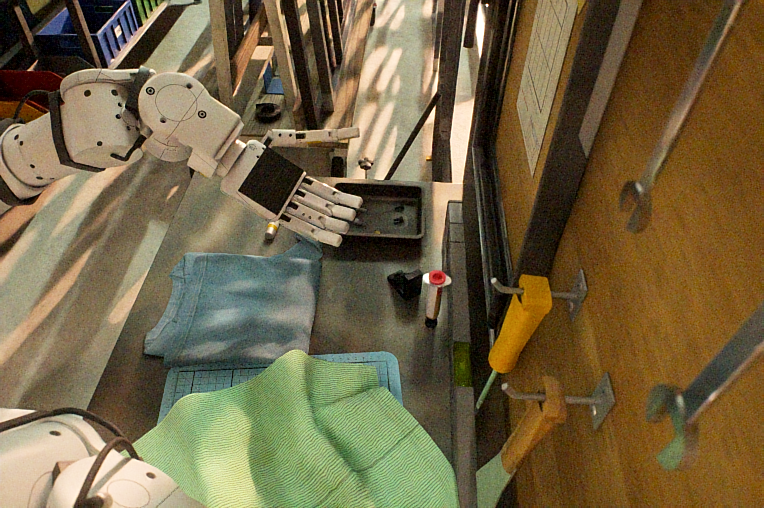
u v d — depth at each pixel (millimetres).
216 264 824
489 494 476
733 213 227
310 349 736
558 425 453
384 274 830
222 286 796
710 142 247
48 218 2171
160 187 2310
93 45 2398
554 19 524
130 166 2406
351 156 2472
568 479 418
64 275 1966
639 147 324
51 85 2264
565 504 421
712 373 169
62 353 1738
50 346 1756
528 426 379
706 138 251
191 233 884
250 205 691
